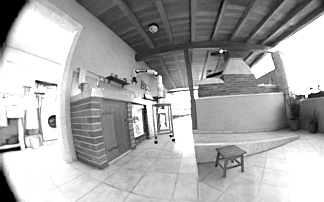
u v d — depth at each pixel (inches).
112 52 64.98
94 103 30.43
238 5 39.22
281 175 20.80
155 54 100.62
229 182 30.52
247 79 90.15
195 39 94.24
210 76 113.64
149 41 85.14
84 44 36.70
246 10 40.79
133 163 37.41
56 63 53.14
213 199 23.66
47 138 36.44
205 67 155.08
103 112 35.76
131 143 53.69
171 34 79.25
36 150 21.63
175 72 179.56
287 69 65.72
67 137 28.76
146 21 59.84
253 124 82.01
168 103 71.20
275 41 67.44
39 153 20.79
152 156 45.72
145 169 32.92
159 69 162.93
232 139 65.97
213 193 26.68
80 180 18.24
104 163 30.23
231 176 34.08
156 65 148.55
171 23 66.67
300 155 23.58
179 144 63.06
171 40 88.60
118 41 70.63
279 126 74.90
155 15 54.76
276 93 76.52
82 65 38.70
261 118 80.44
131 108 58.53
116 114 44.72
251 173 31.19
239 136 72.54
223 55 112.30
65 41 37.50
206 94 97.46
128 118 54.33
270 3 25.27
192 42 94.51
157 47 105.61
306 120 44.58
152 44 92.57
